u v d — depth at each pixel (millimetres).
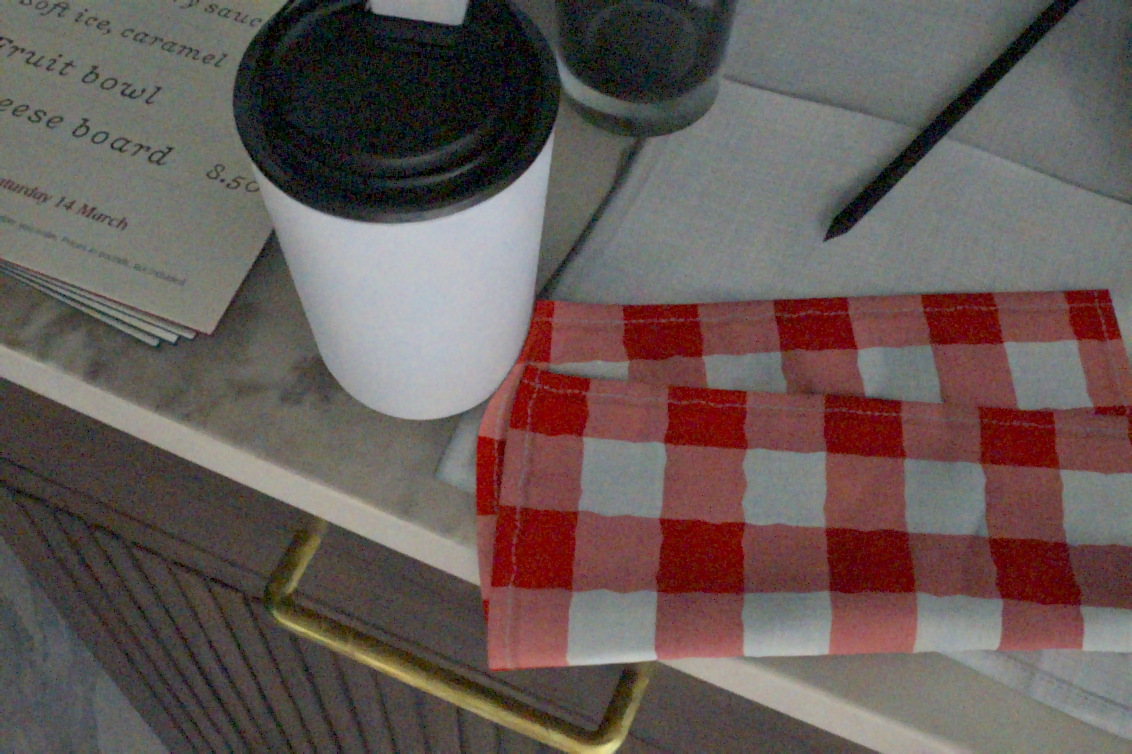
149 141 520
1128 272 535
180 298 487
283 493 488
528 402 482
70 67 535
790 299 516
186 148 519
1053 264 534
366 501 467
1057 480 485
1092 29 597
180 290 489
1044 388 505
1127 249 540
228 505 589
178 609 756
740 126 557
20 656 1345
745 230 532
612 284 515
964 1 600
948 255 533
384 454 476
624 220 530
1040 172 556
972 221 541
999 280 528
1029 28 585
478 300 412
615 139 550
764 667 448
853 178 548
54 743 1306
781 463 481
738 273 522
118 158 515
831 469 481
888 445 487
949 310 519
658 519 467
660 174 542
